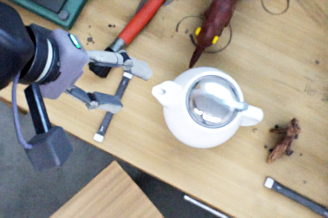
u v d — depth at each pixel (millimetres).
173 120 530
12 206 1453
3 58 300
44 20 647
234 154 618
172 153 614
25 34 310
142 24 636
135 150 612
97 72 612
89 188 718
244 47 653
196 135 520
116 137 615
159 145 616
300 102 639
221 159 616
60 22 625
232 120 521
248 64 648
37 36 328
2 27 293
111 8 656
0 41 291
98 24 650
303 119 634
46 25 646
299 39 661
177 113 522
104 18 652
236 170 613
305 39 661
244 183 610
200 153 616
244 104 516
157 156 612
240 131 626
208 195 604
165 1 662
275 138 626
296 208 606
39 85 356
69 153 315
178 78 543
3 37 291
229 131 522
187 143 543
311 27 666
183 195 1488
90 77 632
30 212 1452
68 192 1471
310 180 615
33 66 325
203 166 612
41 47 328
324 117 636
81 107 622
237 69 645
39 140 300
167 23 656
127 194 718
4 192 1461
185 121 517
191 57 646
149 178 1495
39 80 347
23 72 335
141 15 635
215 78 520
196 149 617
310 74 649
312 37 662
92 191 717
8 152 1490
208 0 667
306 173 617
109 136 615
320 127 633
